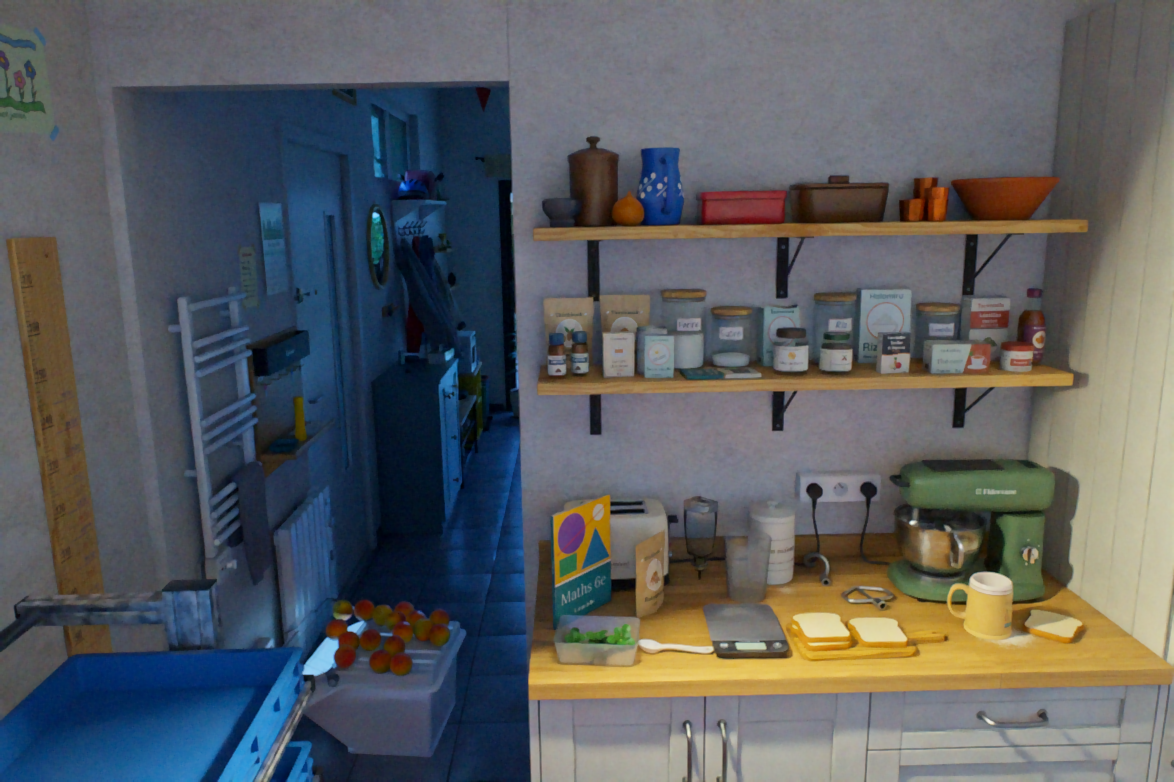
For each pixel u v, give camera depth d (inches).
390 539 194.52
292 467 135.87
